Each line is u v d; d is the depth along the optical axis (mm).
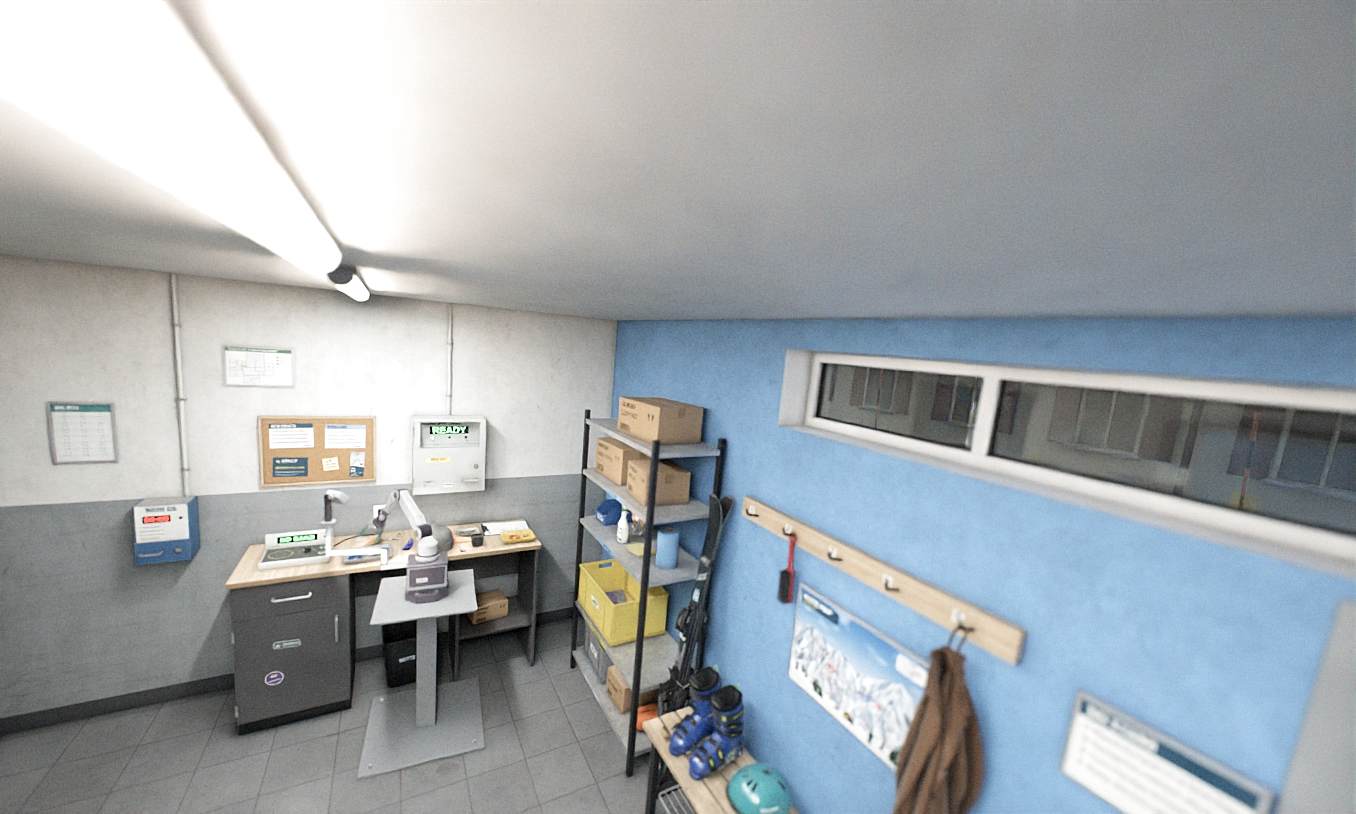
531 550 3437
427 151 456
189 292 2644
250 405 2850
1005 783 1422
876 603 1800
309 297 2898
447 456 3255
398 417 3231
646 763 2748
